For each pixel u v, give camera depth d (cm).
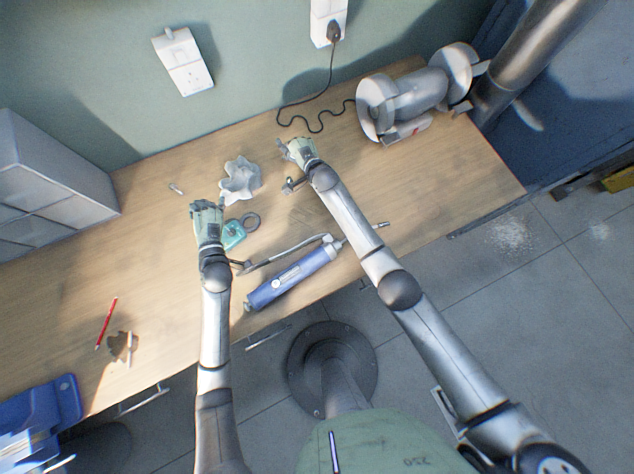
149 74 66.3
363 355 150.7
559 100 87.6
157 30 58.9
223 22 63.5
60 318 73.4
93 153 78.5
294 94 94.1
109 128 74.0
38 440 56.3
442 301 164.6
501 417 37.8
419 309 52.4
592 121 82.2
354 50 88.9
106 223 81.4
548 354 157.0
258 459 139.9
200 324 73.5
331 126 92.8
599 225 180.8
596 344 159.0
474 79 111.8
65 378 68.0
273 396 148.3
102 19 53.1
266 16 66.7
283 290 72.5
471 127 93.6
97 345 70.9
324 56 85.5
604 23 70.9
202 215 63.1
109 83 63.9
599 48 73.8
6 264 77.3
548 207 183.9
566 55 81.0
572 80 82.3
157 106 74.7
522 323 161.7
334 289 76.9
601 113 79.4
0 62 51.9
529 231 178.7
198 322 73.7
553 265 172.3
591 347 158.5
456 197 85.8
